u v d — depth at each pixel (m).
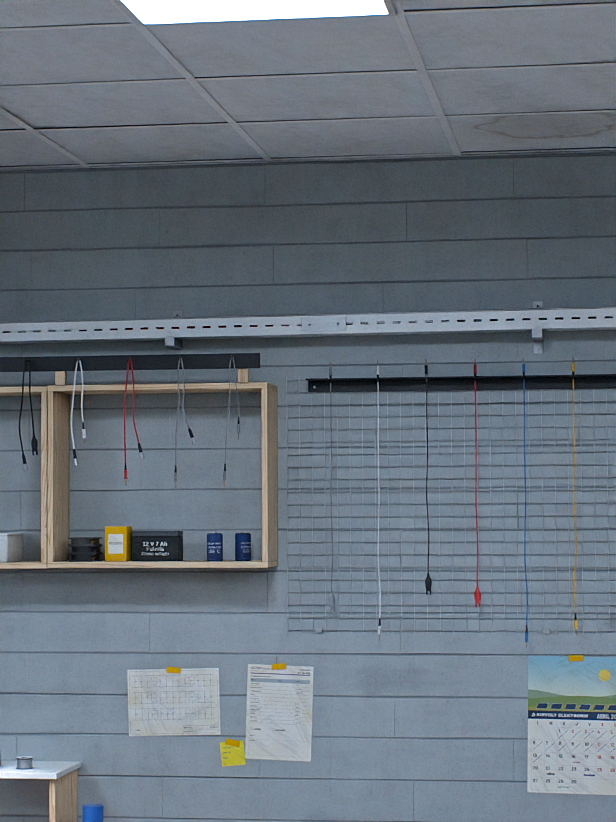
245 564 6.155
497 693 6.223
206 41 4.767
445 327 6.188
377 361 6.264
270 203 6.403
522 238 6.283
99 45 4.801
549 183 6.276
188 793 6.349
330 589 6.314
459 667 6.244
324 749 6.293
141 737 6.380
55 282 6.495
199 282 6.425
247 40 4.759
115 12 4.486
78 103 5.484
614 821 6.151
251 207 6.413
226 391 6.340
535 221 6.277
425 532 6.280
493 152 6.253
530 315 6.152
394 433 6.309
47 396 6.281
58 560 6.310
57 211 6.507
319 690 6.304
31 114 5.640
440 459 6.284
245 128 5.861
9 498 6.483
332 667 6.302
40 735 6.431
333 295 6.360
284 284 6.387
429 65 5.034
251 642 6.344
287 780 6.305
